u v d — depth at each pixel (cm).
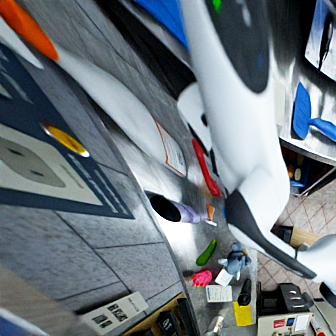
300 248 88.2
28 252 29.6
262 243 16.5
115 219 37.4
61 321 20.0
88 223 34.1
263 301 173.1
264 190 15.7
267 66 11.4
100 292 35.6
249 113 11.6
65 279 32.1
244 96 10.9
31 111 28.5
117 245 37.5
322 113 49.3
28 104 28.4
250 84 10.7
